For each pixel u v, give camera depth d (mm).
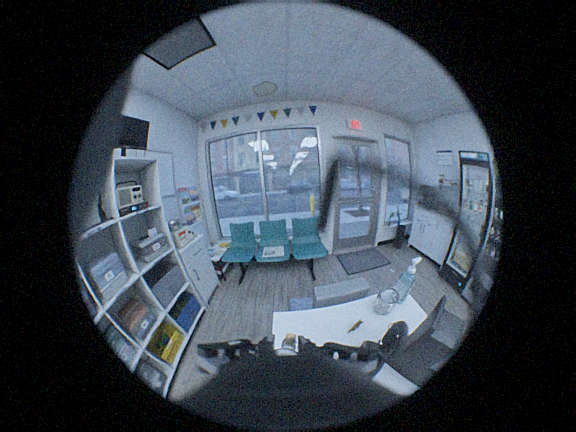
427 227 1412
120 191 400
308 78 1023
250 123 1693
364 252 2160
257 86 1143
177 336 580
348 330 289
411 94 668
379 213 2095
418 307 242
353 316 338
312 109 1610
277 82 1105
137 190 577
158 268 901
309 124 1725
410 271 289
